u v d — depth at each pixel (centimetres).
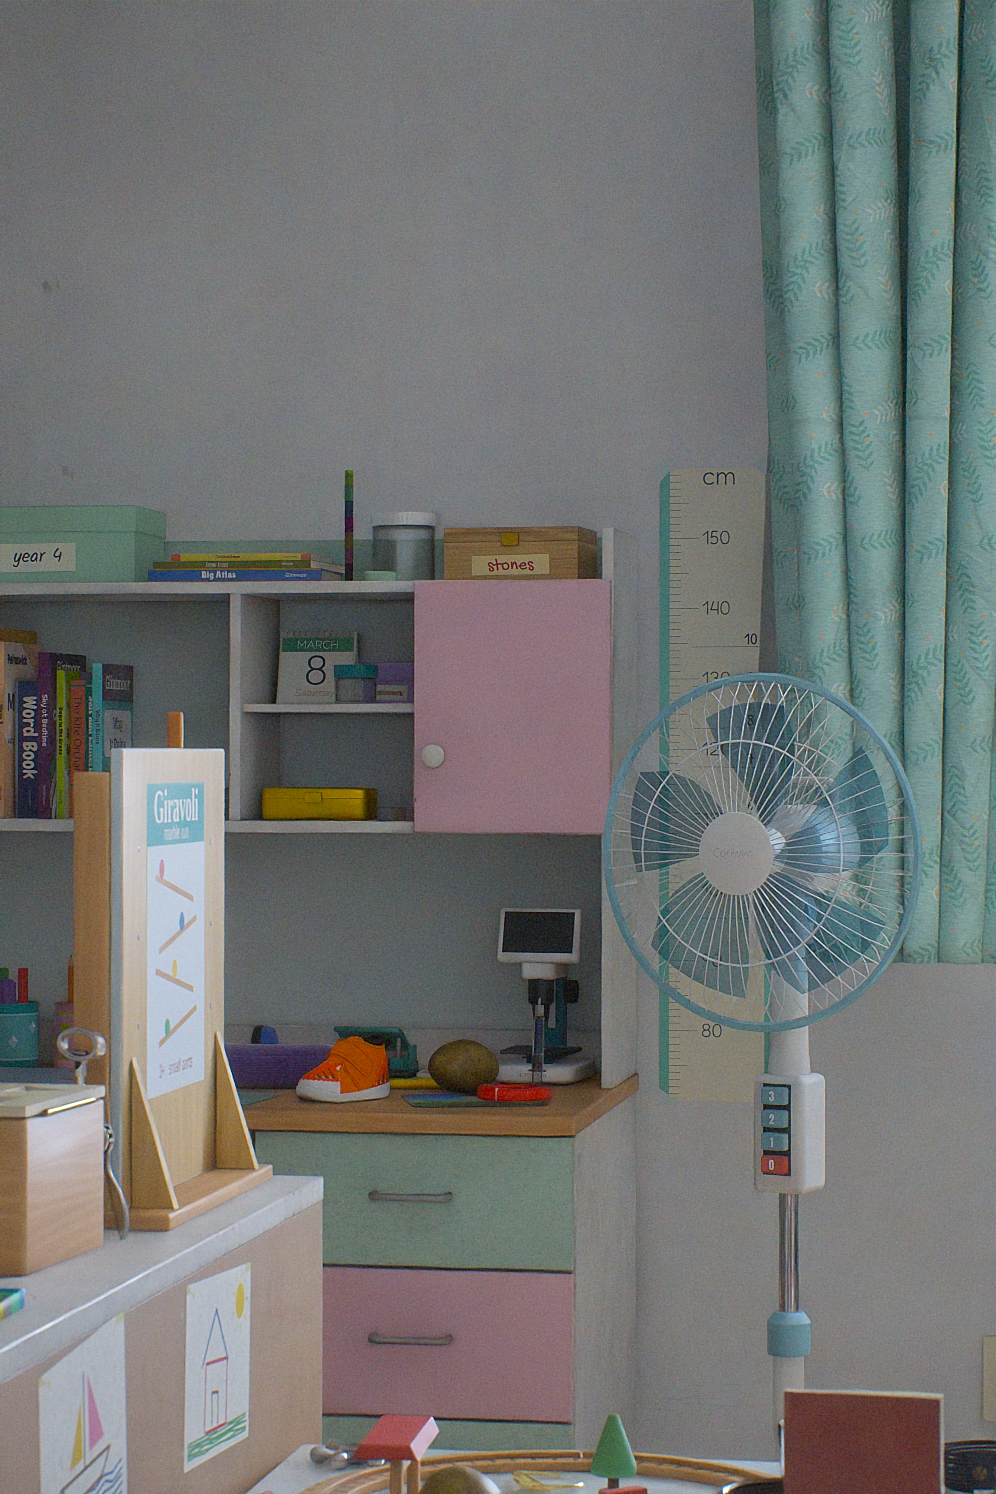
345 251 505.7
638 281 498.2
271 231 507.6
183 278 509.9
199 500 509.5
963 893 447.9
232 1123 320.6
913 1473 238.6
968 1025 489.9
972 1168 489.8
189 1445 279.5
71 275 512.9
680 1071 497.0
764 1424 494.9
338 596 491.6
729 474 495.8
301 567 483.3
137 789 295.4
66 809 495.1
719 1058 496.0
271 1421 306.8
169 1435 273.7
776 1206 494.6
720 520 496.0
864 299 450.8
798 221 453.0
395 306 504.4
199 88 509.5
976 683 448.2
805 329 452.6
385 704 480.1
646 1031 497.9
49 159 513.5
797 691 457.1
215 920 321.1
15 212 514.4
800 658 456.6
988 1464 291.2
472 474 502.4
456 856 500.1
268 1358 305.7
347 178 505.7
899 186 464.8
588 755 471.3
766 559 479.0
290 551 502.8
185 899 310.6
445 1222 441.9
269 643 498.5
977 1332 489.7
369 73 505.1
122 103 511.6
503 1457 300.8
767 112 462.3
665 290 497.5
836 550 452.7
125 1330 261.5
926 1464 238.3
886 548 451.2
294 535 507.0
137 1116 293.2
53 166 513.4
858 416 450.9
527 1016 498.3
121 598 499.3
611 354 498.9
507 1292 440.5
